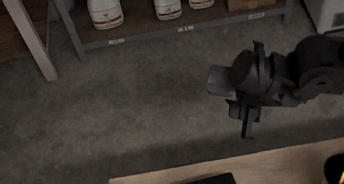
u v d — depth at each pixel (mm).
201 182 1008
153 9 2527
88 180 2102
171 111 2274
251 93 671
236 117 793
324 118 2144
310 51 629
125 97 2362
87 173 2124
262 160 1091
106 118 2297
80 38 2461
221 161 1102
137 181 1098
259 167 1081
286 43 2446
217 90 722
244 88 660
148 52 2529
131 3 2578
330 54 621
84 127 2281
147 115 2278
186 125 2215
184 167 1105
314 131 2110
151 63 2479
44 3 2548
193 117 2237
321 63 618
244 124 786
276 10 2429
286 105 679
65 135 2266
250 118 780
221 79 724
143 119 2266
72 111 2350
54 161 2185
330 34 2446
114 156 2161
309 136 2098
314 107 2187
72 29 2339
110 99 2366
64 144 2235
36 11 2515
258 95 672
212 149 2119
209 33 2558
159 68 2451
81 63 2541
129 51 2551
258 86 655
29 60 2604
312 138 2090
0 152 2253
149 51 2533
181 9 2500
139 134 2217
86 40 2447
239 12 2432
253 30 2531
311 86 633
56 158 2193
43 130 2301
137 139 2201
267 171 1072
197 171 1094
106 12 2380
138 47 2561
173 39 2565
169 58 2484
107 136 2233
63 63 2558
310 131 2113
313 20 2429
